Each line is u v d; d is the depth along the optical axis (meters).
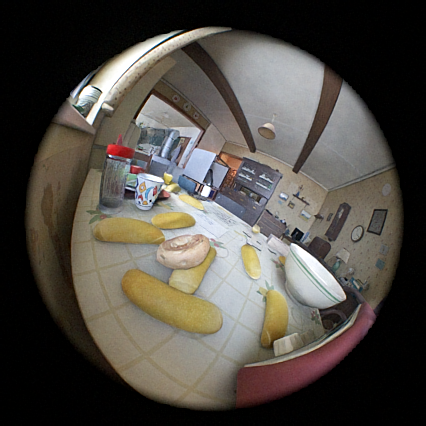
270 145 2.332
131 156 0.157
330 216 1.580
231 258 0.270
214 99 1.412
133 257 0.134
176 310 0.079
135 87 0.255
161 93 1.090
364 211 0.537
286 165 2.675
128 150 0.140
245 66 0.406
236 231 0.478
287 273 0.217
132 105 0.367
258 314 0.137
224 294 0.158
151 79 0.274
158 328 0.070
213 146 3.308
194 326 0.075
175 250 0.131
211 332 0.081
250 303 0.157
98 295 0.055
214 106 1.680
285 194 2.787
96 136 0.313
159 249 0.144
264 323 0.116
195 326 0.076
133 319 0.063
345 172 0.973
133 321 0.061
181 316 0.076
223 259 0.251
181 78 0.839
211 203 0.739
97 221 0.133
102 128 0.314
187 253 0.128
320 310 0.461
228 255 0.277
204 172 2.429
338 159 0.924
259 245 0.458
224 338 0.085
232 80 0.757
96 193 0.186
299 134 1.245
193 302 0.096
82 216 0.110
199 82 0.943
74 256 0.059
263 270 0.282
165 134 0.987
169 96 1.257
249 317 0.127
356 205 0.756
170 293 0.092
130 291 0.076
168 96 1.243
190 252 0.130
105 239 0.114
